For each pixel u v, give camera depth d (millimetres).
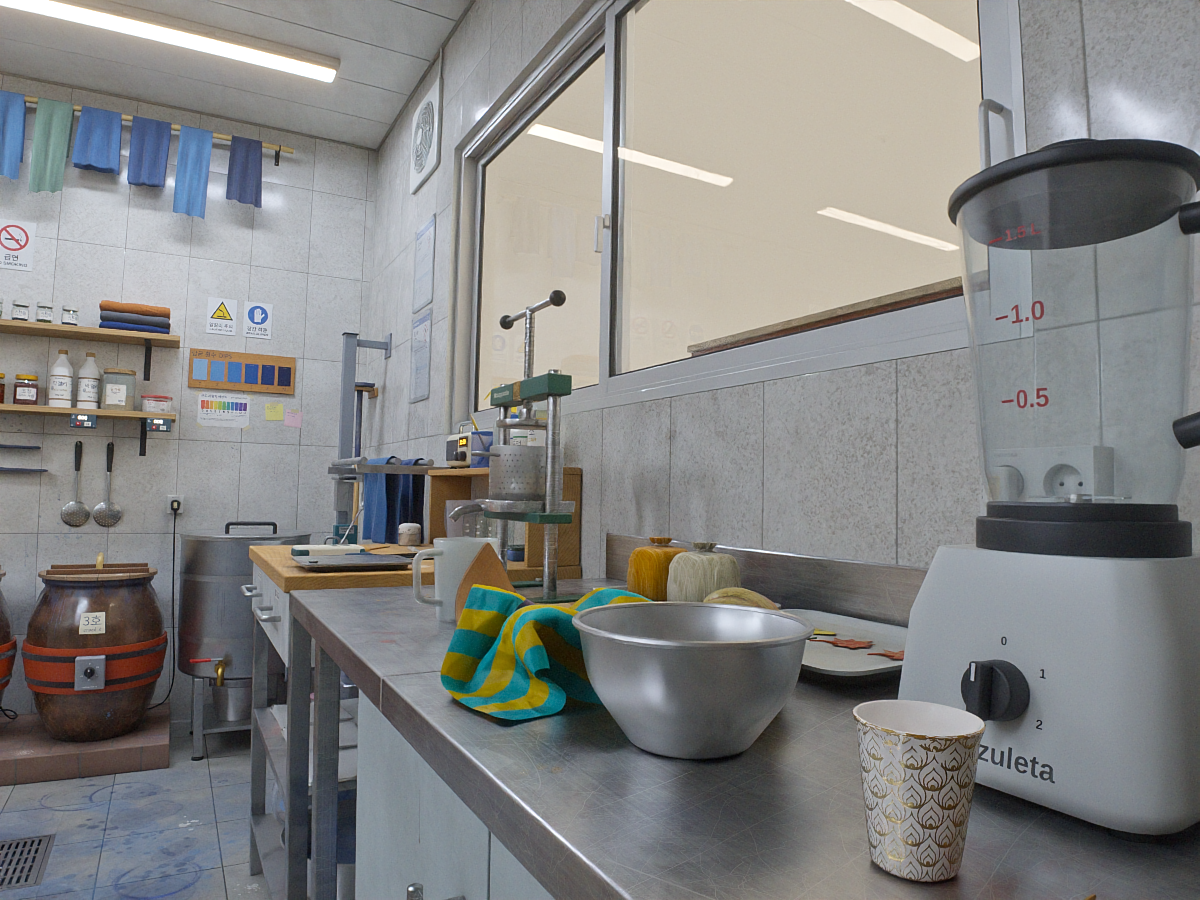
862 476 998
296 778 1349
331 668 1219
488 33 2355
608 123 1721
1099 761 369
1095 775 369
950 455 884
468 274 2570
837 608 1001
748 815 405
